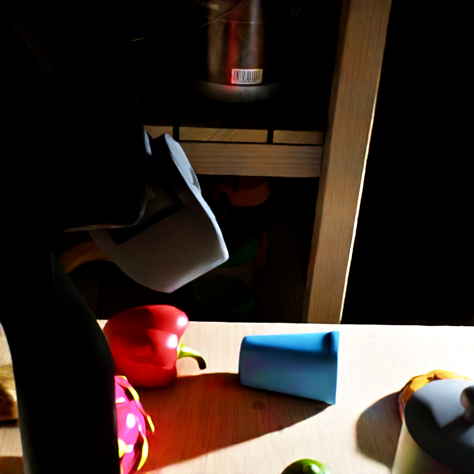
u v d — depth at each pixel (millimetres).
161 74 1170
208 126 1059
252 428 890
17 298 372
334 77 1008
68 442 398
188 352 927
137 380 906
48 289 372
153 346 888
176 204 680
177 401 914
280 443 876
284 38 1077
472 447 717
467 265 2605
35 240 359
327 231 1088
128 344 889
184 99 1114
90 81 354
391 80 2366
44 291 372
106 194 355
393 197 2512
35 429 399
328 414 912
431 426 735
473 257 2589
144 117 1068
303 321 1194
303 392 909
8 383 857
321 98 1140
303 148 1076
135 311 915
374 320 2486
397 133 2400
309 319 1163
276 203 1692
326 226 1084
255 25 1047
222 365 962
